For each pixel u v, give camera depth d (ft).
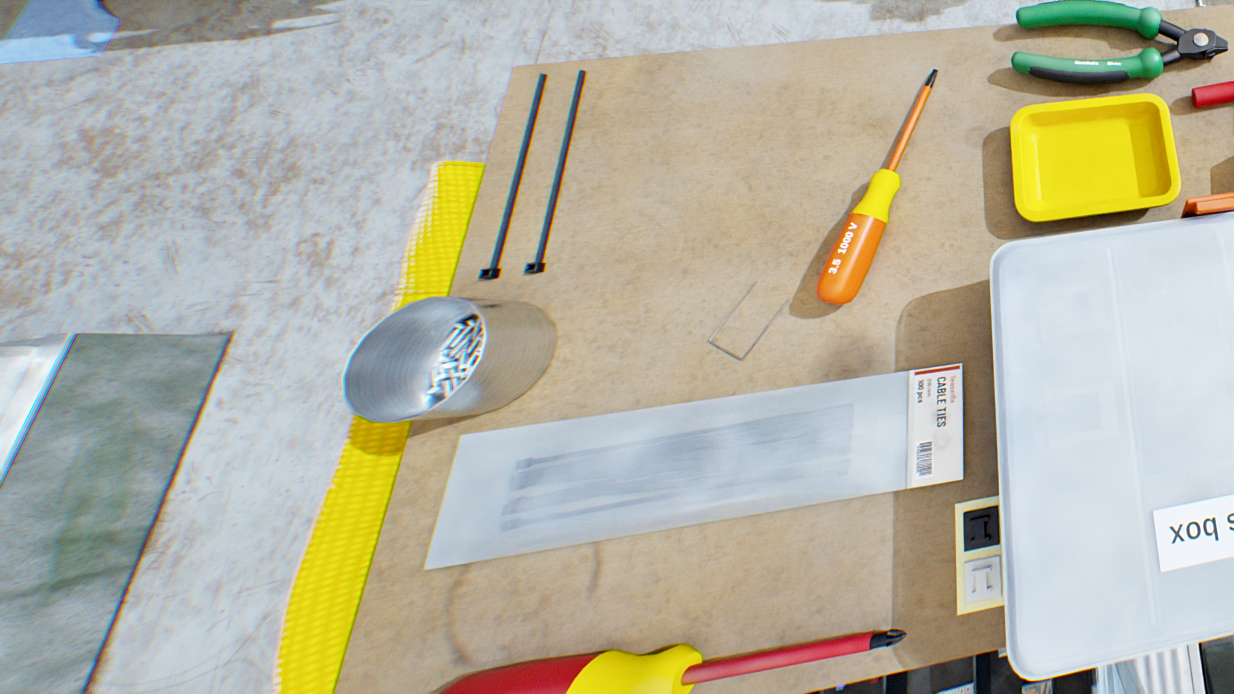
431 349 0.880
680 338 0.933
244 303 3.182
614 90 1.079
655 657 0.747
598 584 0.810
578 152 1.031
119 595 2.680
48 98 3.497
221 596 2.728
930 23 4.197
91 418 2.667
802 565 0.837
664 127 1.061
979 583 0.832
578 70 1.088
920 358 0.952
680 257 0.979
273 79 3.652
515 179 0.996
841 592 0.829
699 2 4.105
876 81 1.130
